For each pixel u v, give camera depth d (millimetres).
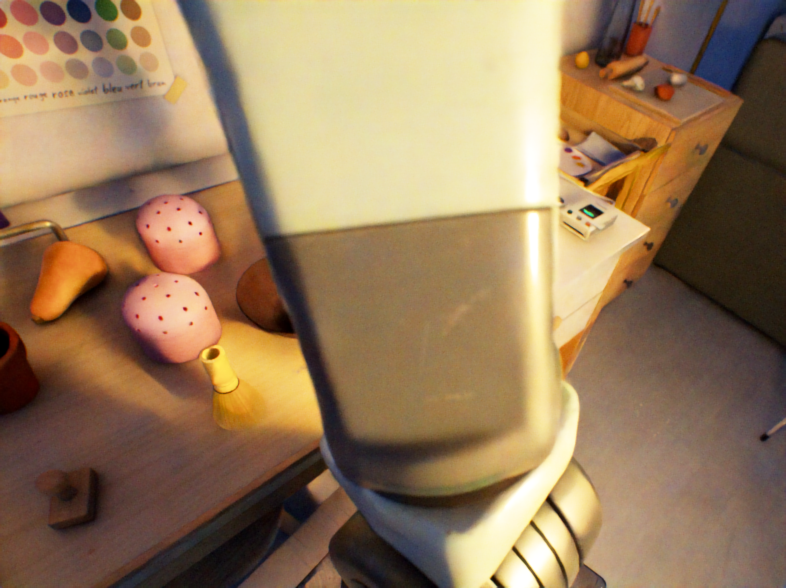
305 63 85
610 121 1334
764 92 1580
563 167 1201
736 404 1736
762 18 2473
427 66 87
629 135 1314
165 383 577
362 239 104
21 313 608
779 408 1757
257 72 86
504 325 118
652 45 1839
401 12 82
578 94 1362
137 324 542
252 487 503
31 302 588
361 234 103
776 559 1373
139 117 784
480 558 153
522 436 136
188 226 652
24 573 432
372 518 181
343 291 111
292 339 651
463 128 93
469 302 114
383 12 82
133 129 789
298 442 556
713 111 1362
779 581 1333
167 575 515
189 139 861
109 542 459
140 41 721
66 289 603
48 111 698
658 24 1773
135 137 798
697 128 1317
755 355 1923
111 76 722
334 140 93
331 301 112
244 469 525
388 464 135
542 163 101
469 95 90
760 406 1748
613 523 1365
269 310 670
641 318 1959
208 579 723
